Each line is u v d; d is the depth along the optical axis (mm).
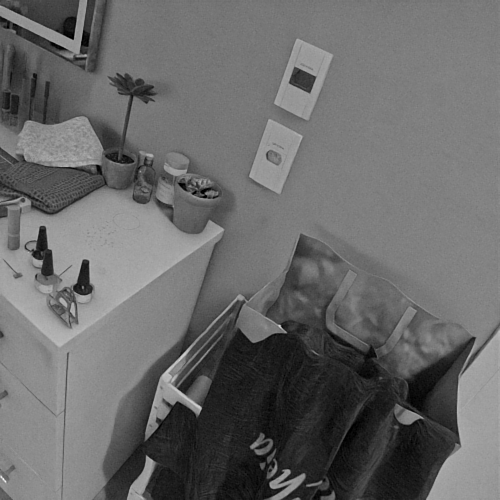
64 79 954
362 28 628
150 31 803
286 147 751
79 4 823
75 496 844
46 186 719
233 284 927
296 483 539
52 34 885
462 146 620
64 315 533
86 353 590
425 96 621
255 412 580
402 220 707
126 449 1046
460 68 583
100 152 844
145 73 843
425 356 671
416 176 671
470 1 545
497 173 608
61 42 881
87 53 859
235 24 721
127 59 852
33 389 600
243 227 863
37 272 576
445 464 964
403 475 494
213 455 625
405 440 501
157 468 1005
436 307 730
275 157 776
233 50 740
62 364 541
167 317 847
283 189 792
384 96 651
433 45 589
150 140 896
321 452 520
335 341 743
